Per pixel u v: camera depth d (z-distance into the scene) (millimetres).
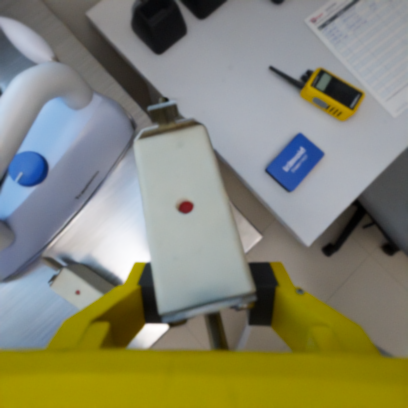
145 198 83
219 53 538
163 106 82
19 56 382
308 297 75
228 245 75
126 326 80
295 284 1178
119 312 76
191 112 515
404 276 1198
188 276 72
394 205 768
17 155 274
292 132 514
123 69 766
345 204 494
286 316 78
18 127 224
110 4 549
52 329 324
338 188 499
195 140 90
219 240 75
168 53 535
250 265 93
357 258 1205
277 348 1132
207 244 75
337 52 544
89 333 63
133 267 92
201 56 536
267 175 499
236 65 535
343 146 513
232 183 1246
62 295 285
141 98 952
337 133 517
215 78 529
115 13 546
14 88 218
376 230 1228
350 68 539
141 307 85
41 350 51
